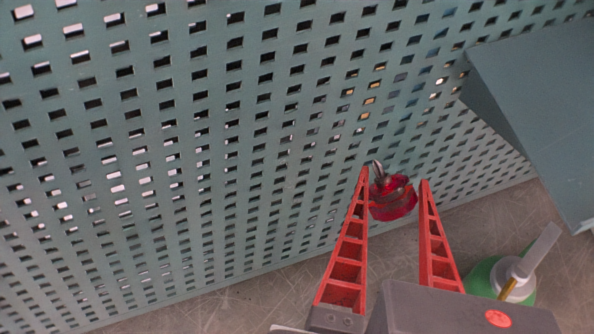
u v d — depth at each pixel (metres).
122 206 0.474
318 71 0.423
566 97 0.458
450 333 0.211
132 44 0.334
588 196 0.420
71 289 0.565
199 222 0.548
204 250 0.603
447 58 0.472
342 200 0.628
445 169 0.664
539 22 0.478
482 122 0.598
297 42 0.388
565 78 0.466
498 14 0.446
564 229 0.789
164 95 0.381
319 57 0.410
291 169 0.529
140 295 0.640
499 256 0.681
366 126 0.515
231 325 0.694
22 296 0.539
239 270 0.685
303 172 0.596
